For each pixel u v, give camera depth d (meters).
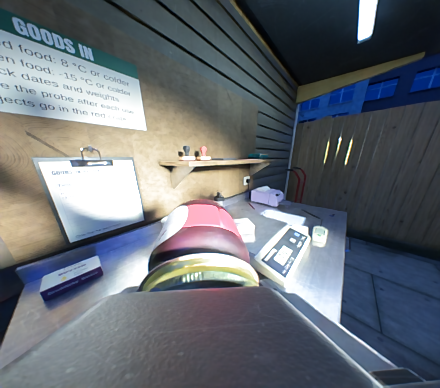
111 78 0.419
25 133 0.330
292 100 1.558
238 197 1.028
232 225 0.124
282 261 0.387
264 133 1.243
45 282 0.329
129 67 0.444
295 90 1.560
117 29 0.408
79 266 0.377
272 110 1.266
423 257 1.428
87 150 0.413
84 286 0.352
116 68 0.423
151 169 0.558
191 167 0.504
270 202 0.914
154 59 0.490
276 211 0.829
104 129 0.431
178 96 0.578
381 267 1.306
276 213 0.799
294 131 1.779
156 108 0.526
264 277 0.372
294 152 2.038
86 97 0.390
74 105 0.377
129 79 0.450
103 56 0.398
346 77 1.309
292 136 1.792
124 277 0.378
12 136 0.319
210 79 0.717
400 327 0.845
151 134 0.532
